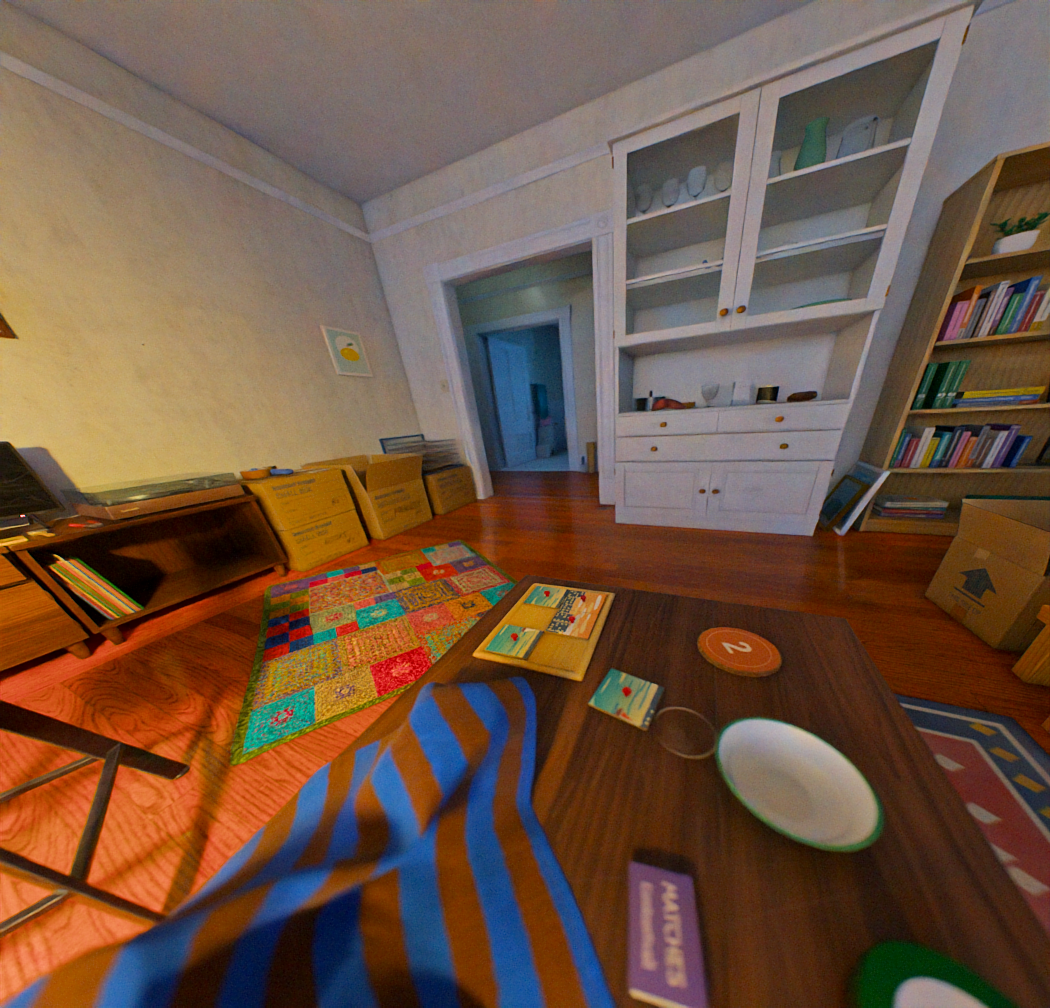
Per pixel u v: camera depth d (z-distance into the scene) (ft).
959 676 2.772
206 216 5.292
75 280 4.272
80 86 4.166
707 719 1.241
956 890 0.777
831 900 0.776
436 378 8.789
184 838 2.022
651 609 1.935
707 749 1.134
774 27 4.426
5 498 3.689
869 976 0.595
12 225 3.859
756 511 5.869
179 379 5.202
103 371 4.542
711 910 0.775
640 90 5.129
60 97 4.050
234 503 4.758
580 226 6.127
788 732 1.055
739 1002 0.654
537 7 4.089
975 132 4.219
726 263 4.540
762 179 4.075
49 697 3.242
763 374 6.048
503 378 14.379
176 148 4.919
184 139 4.998
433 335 8.267
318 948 0.633
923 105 3.433
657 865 0.858
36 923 1.706
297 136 5.649
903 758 1.061
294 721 2.771
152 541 5.030
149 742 2.683
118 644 4.015
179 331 5.150
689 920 0.731
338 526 6.182
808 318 4.480
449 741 0.919
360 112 5.296
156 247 4.857
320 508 5.843
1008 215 4.336
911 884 0.791
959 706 2.513
